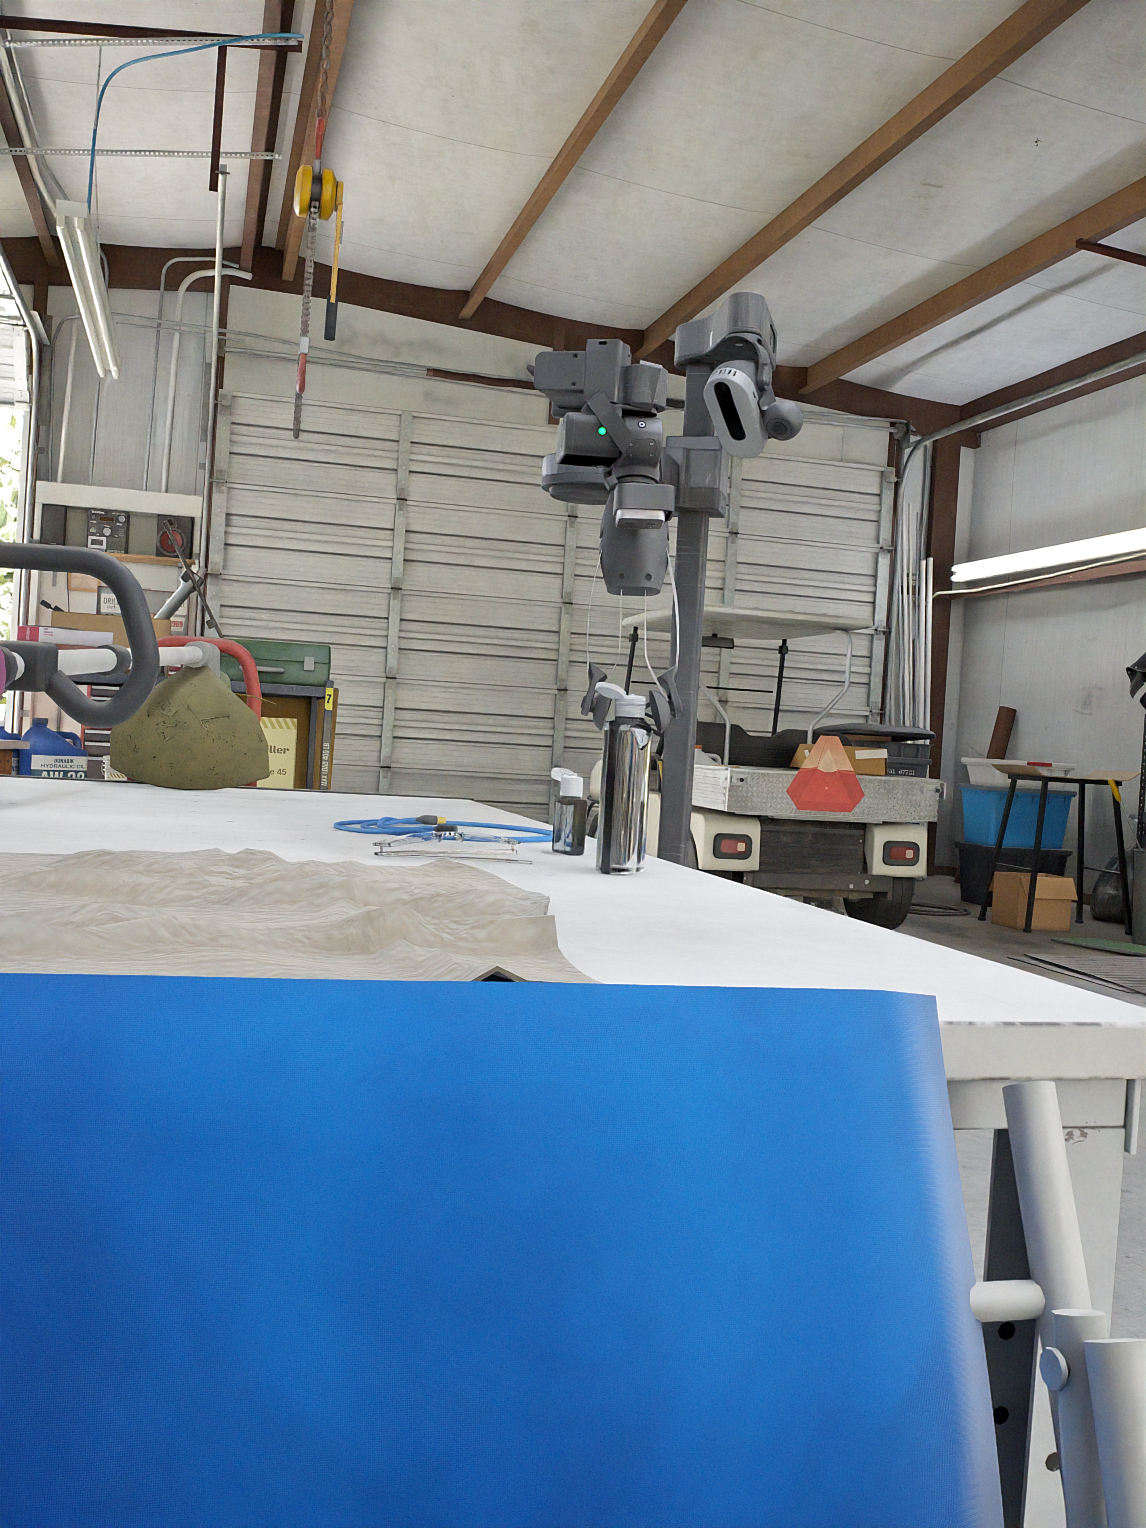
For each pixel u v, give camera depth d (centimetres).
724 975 73.7
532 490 988.4
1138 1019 67.6
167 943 66.6
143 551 941.6
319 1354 49.1
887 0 549.7
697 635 186.9
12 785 207.9
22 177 763.2
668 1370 51.5
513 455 983.9
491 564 982.6
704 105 657.1
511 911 85.0
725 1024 57.7
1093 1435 52.7
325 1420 48.5
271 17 594.5
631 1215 53.1
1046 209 718.3
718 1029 57.4
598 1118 54.1
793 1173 55.6
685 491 183.9
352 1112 52.1
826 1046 58.3
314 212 372.1
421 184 799.7
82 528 931.5
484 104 688.8
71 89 695.6
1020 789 874.0
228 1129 50.8
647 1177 53.8
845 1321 54.1
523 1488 49.1
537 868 127.4
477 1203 51.9
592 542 1000.2
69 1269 47.9
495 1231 51.6
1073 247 716.1
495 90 673.0
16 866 100.7
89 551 125.9
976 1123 66.4
